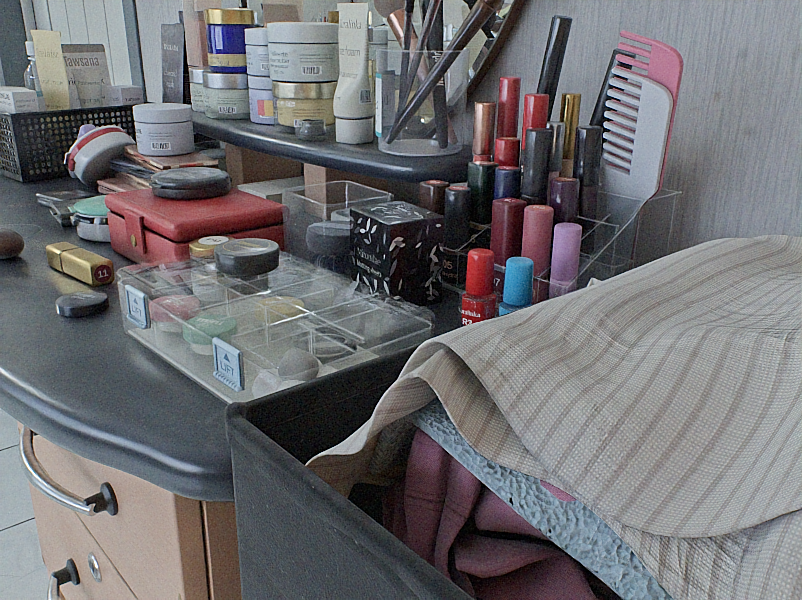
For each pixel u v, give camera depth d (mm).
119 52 1604
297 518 279
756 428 240
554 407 255
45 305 544
